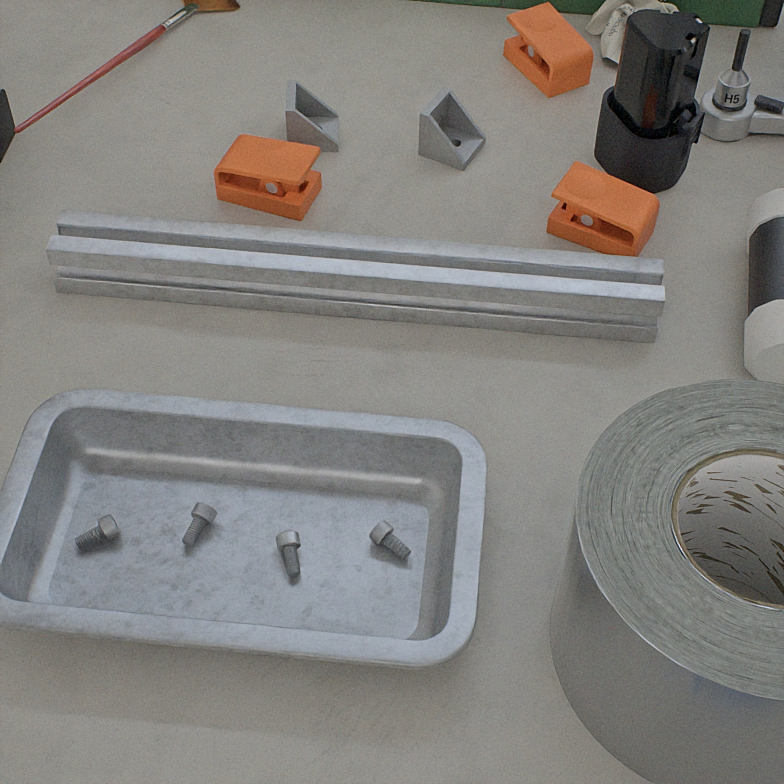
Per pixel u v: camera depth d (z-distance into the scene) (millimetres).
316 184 682
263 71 761
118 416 554
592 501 455
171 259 612
